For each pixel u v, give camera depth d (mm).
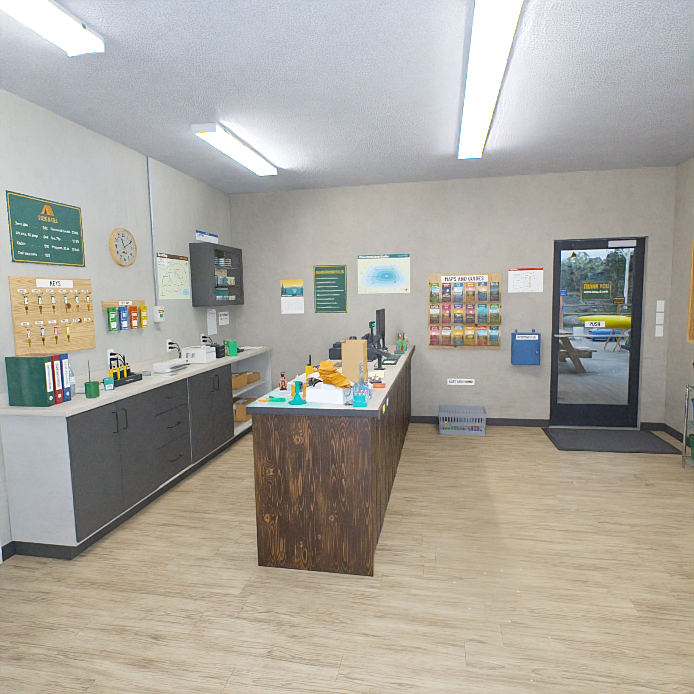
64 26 2056
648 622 2178
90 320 3458
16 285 2858
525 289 5211
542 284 5172
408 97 3020
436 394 5522
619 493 3562
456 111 3269
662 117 3460
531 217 5126
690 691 1801
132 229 3955
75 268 3343
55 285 3145
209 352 4513
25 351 2920
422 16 2139
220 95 2935
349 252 5536
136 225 4007
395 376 3434
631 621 2187
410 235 5385
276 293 5755
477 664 1952
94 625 2230
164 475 3622
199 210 5041
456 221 5276
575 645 2046
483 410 5328
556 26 2241
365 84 2821
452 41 2357
